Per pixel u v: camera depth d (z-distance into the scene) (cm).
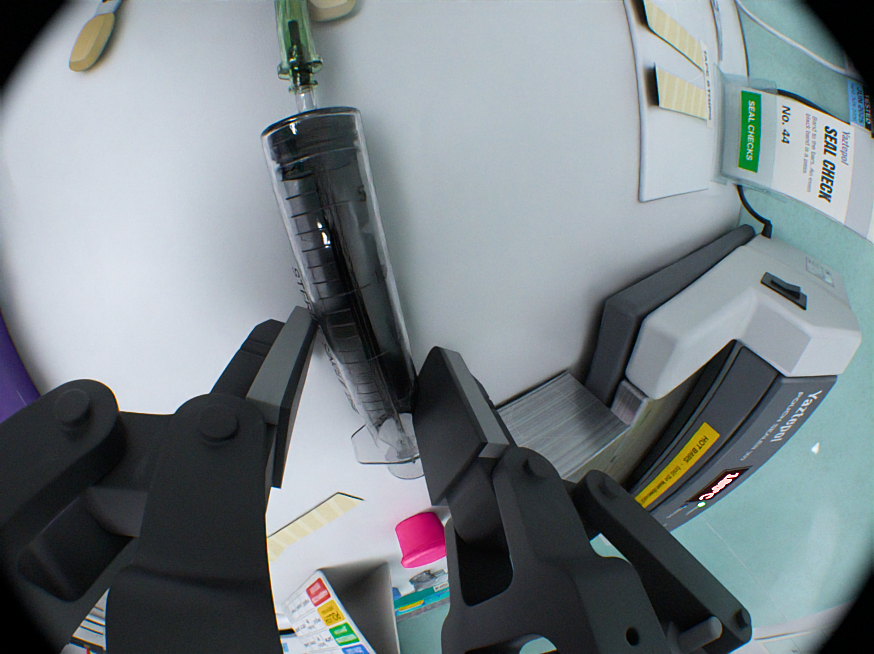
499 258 8.7
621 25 5.1
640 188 9.6
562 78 6.0
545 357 12.7
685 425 19.8
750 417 9.9
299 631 18.6
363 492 12.7
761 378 9.0
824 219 8.2
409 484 13.9
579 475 10.5
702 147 9.8
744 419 10.4
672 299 9.4
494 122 6.3
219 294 5.8
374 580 20.8
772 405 8.5
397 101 5.2
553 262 9.8
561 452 10.4
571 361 14.1
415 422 7.5
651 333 8.6
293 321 5.4
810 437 12.9
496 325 10.2
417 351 9.3
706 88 7.5
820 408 11.8
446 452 5.5
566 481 5.0
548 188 8.1
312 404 8.7
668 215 11.8
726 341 9.8
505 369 11.9
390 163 6.0
